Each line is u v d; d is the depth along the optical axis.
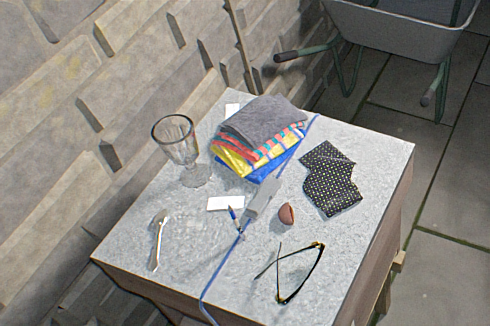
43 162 1.144
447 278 1.958
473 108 2.485
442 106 2.423
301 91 2.256
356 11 1.965
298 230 1.087
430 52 2.031
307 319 0.975
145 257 1.039
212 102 1.678
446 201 2.164
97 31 1.191
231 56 1.715
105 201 1.370
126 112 1.357
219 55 1.635
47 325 1.304
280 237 1.075
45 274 1.253
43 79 1.083
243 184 1.151
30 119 1.086
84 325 1.442
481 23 2.868
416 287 1.932
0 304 1.150
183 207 1.110
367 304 1.376
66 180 1.225
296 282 1.018
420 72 2.621
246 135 1.166
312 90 2.396
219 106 1.286
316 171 1.163
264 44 1.844
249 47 1.774
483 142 2.361
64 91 1.146
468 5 2.388
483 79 2.605
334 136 1.242
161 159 1.512
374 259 1.182
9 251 1.126
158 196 1.125
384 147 1.227
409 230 2.077
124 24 1.248
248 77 1.862
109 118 1.287
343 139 1.237
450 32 1.888
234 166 1.157
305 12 2.071
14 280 1.161
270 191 1.125
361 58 2.457
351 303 1.086
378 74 2.609
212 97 1.673
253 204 1.104
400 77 2.594
